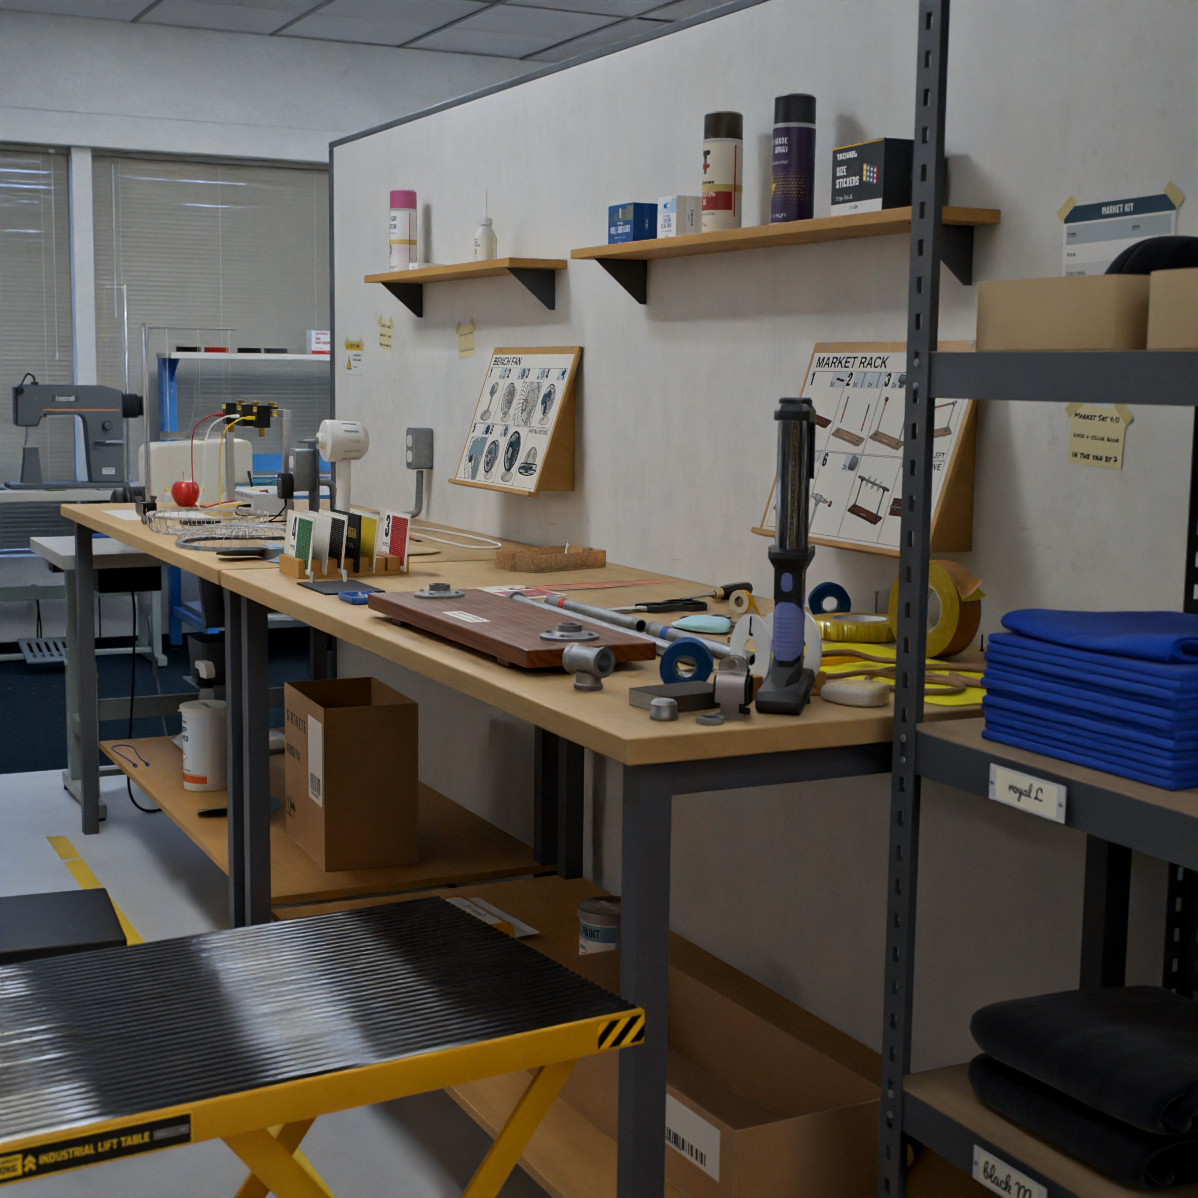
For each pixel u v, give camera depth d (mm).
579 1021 1786
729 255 3099
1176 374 1554
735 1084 2587
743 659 1971
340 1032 1744
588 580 3245
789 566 1998
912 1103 1956
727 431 3133
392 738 3702
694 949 3222
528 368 3819
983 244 2484
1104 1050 1774
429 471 4446
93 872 4550
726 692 1956
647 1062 1949
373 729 3683
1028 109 2387
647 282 3373
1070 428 2340
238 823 3456
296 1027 1757
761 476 3039
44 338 7823
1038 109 2369
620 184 3454
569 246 3669
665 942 1940
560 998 1846
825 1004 2936
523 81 3835
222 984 1875
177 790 4373
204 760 4349
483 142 4045
